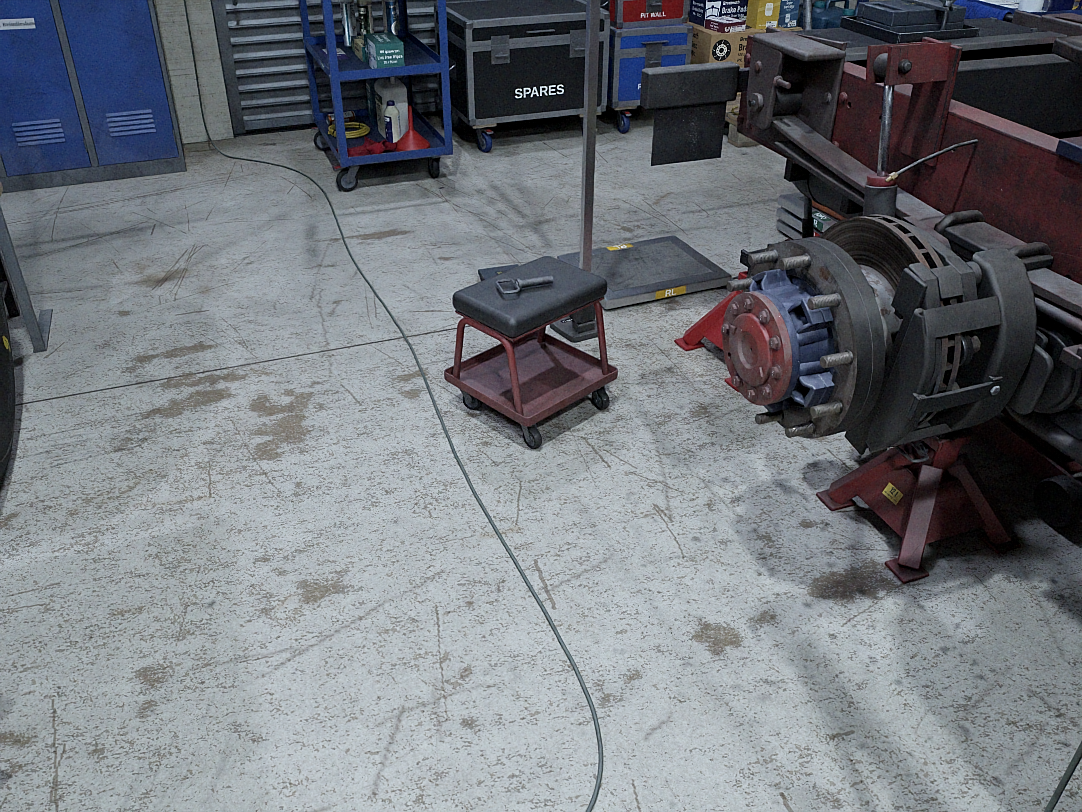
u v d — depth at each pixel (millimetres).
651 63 4647
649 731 1714
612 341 2959
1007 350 1649
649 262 3347
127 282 3310
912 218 1763
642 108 5236
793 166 2570
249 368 2808
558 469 2390
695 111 2569
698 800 1594
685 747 1685
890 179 1840
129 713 1738
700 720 1735
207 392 2693
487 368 2630
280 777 1627
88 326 3030
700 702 1770
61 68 3910
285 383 2736
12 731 1700
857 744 1690
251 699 1769
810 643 1896
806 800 1594
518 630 1924
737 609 1976
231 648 1877
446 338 2970
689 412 2616
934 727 1721
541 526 2201
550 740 1697
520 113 4487
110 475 2357
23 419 2570
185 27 4396
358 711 1748
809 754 1672
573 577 2057
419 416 2593
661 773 1639
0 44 3784
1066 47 1727
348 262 3458
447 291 3255
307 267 3420
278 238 3647
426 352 2894
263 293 3238
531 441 2448
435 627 1929
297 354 2880
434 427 2547
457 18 4262
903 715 1744
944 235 1873
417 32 4875
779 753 1674
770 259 1761
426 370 2802
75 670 1824
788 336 1645
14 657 1849
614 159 4476
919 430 1788
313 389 2709
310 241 3623
